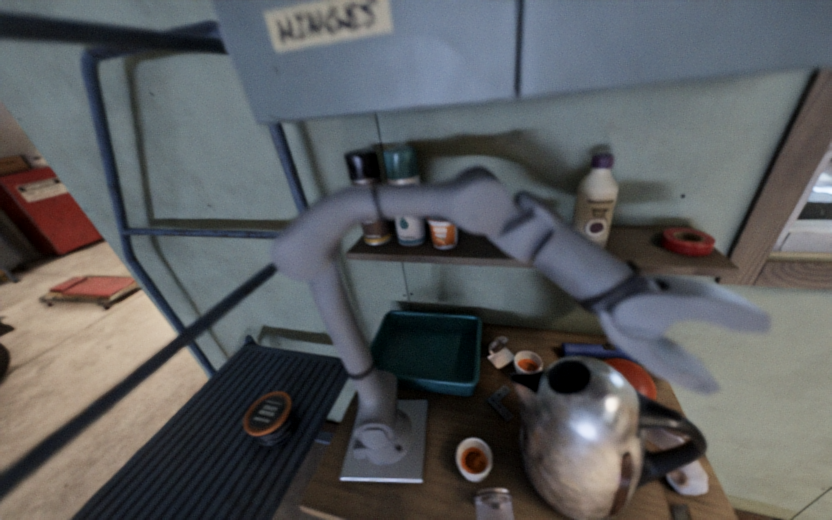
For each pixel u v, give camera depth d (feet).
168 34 1.350
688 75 0.880
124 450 5.085
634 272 1.030
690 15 0.816
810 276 1.859
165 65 2.268
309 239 1.074
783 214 1.726
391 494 1.691
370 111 1.167
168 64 2.258
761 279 1.941
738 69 0.847
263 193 2.670
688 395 2.638
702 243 1.616
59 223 12.739
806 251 1.920
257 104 1.271
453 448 1.868
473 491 1.662
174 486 2.230
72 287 9.655
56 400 6.182
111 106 2.596
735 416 2.627
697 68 0.867
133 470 2.366
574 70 0.941
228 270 3.372
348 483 1.761
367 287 2.953
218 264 3.361
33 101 2.795
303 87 1.184
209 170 2.690
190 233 2.761
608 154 1.587
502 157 1.995
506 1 0.897
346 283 2.999
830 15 0.754
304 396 2.785
